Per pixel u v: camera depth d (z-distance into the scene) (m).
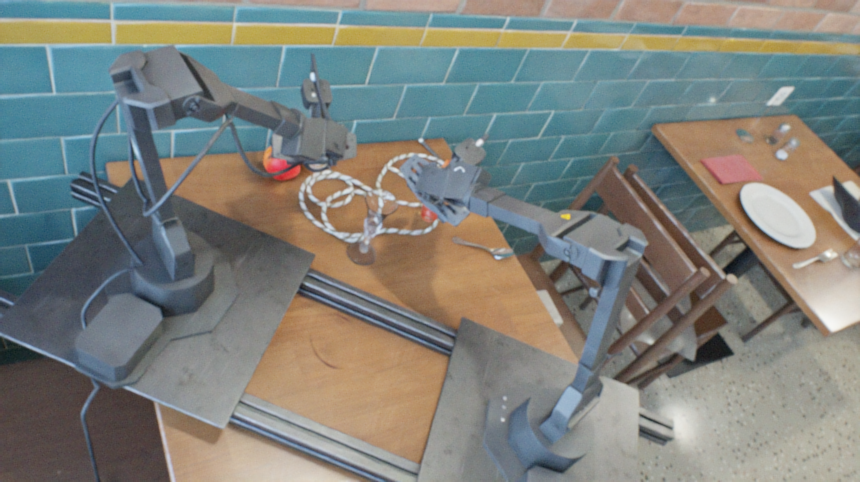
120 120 1.178
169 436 0.944
